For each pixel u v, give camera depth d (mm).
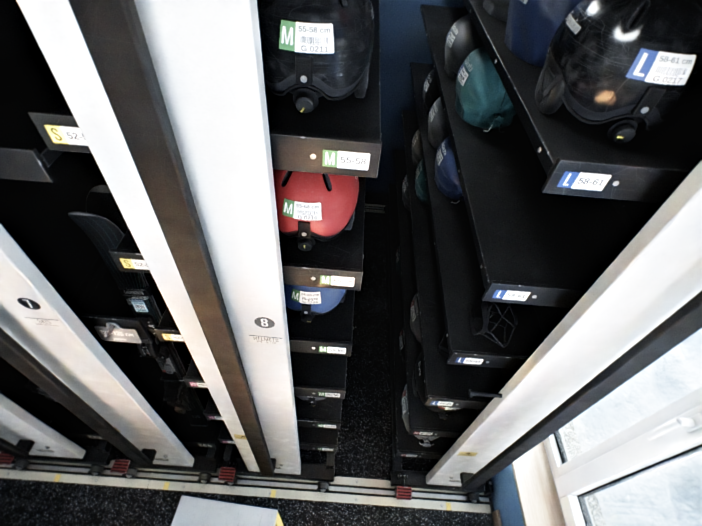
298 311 1076
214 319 736
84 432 1803
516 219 1001
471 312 1139
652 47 555
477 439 1348
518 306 1205
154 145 456
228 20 410
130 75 396
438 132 1694
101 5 350
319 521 1805
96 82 467
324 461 1975
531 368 958
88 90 475
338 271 830
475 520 1851
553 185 638
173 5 402
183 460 1756
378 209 3293
